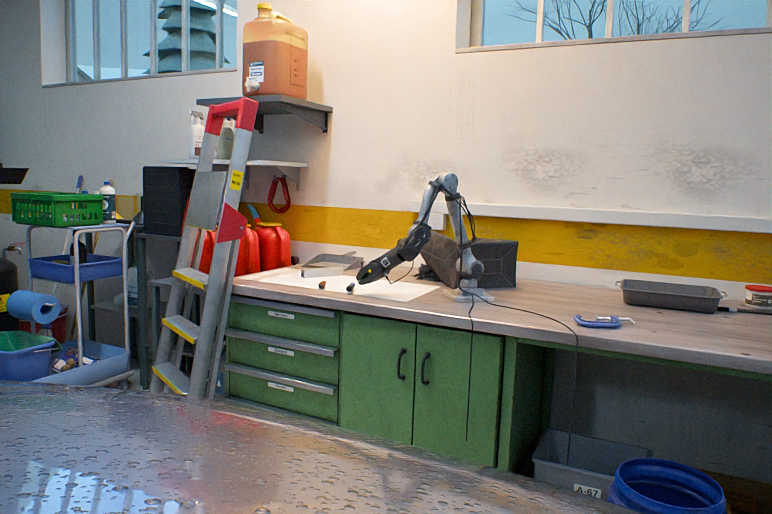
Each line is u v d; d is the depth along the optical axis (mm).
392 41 2890
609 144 2467
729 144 2259
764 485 2190
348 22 2994
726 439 2364
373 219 3039
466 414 1940
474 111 2730
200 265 2726
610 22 2602
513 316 1910
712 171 2296
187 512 332
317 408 2251
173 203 3189
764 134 2200
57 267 3006
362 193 3055
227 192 2261
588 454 2195
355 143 3045
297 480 408
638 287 2346
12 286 3626
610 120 2456
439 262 2464
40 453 396
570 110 2528
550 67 2549
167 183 3198
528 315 1931
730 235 2288
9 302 2985
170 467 400
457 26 2740
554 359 2581
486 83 2690
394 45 2887
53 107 4196
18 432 436
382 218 3014
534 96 2594
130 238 3865
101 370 3120
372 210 3037
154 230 3283
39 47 4210
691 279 2370
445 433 1983
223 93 3429
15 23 4322
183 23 3796
